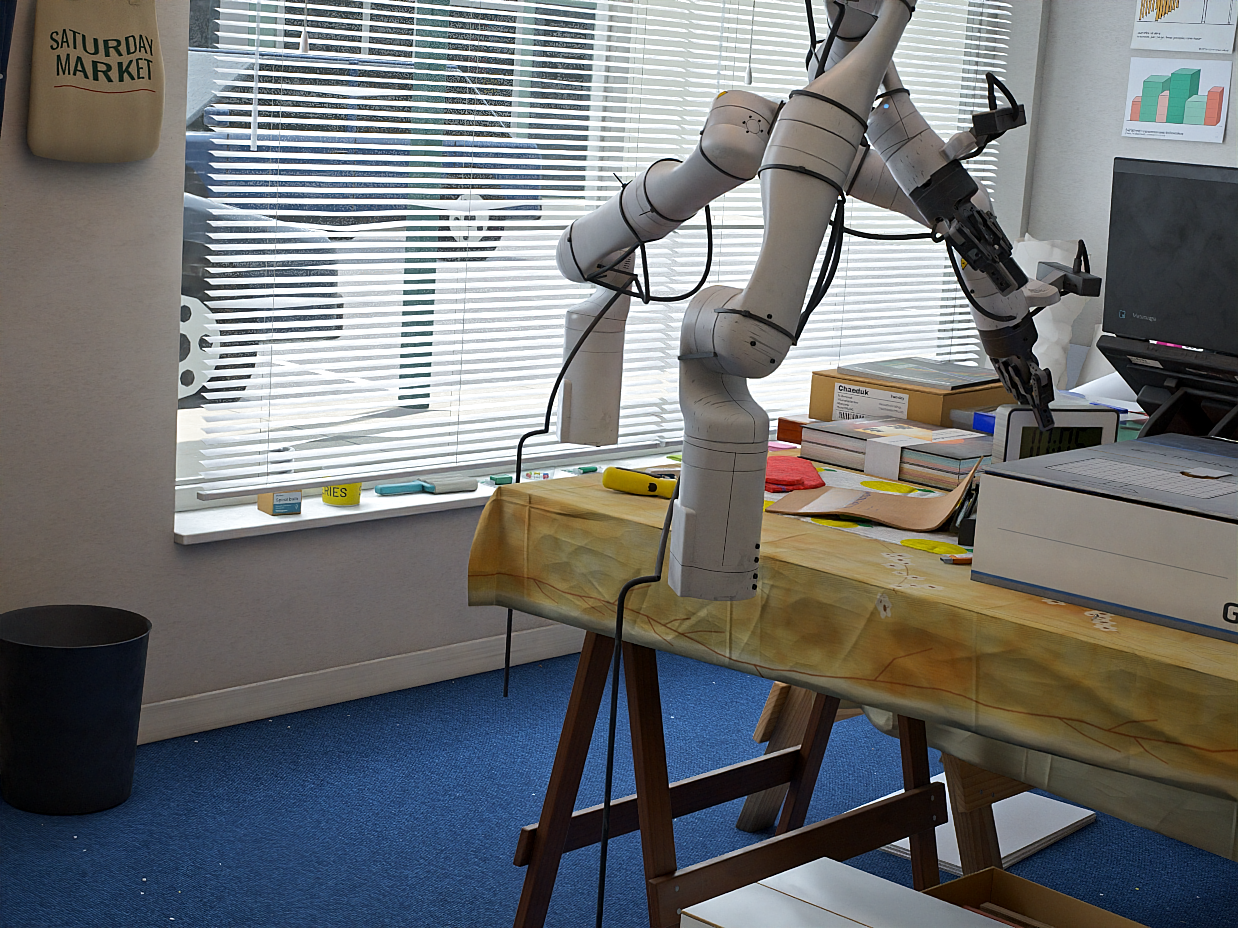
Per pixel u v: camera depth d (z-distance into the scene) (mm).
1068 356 5715
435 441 4227
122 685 3496
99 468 3729
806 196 2160
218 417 3834
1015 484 2335
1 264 3519
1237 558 2165
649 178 2845
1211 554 2184
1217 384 3043
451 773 3846
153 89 3609
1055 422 2856
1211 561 2185
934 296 5403
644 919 3231
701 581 2207
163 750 3863
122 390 3736
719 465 2182
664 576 2552
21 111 3496
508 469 4671
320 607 4160
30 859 3301
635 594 2588
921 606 2284
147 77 3598
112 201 3654
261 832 3486
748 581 2220
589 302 3103
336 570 4174
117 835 3428
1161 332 3104
